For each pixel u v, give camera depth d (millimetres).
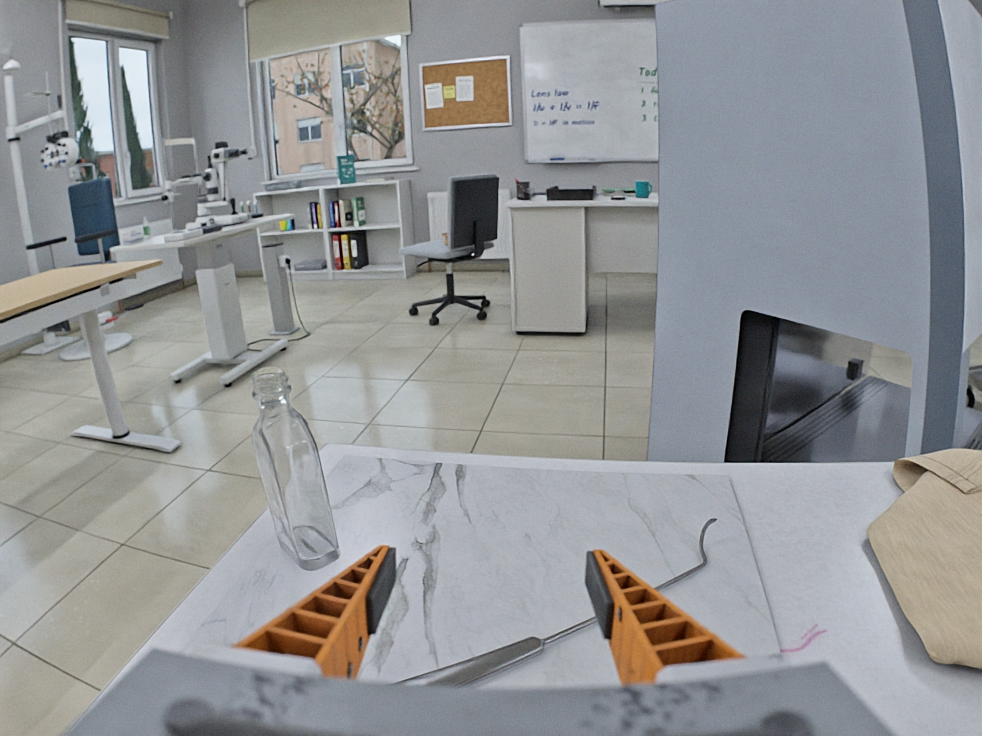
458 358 2825
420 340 3135
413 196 4881
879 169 841
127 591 1200
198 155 5133
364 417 2205
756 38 978
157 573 1280
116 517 1509
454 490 353
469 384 2494
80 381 2696
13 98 2814
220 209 5283
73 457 1867
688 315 1323
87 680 909
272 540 303
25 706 802
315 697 60
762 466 360
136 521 1497
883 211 854
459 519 323
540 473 368
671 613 112
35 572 1215
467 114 4542
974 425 1544
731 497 325
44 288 1487
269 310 4004
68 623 1059
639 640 98
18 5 2819
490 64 4366
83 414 2266
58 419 2210
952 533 237
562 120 4416
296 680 63
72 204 3185
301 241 5195
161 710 52
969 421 1575
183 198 5052
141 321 3939
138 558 1331
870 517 291
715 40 1061
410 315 3656
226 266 2690
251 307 4135
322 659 87
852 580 244
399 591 264
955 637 179
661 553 282
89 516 1502
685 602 245
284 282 3330
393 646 229
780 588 249
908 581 223
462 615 248
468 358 2819
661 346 1424
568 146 4479
